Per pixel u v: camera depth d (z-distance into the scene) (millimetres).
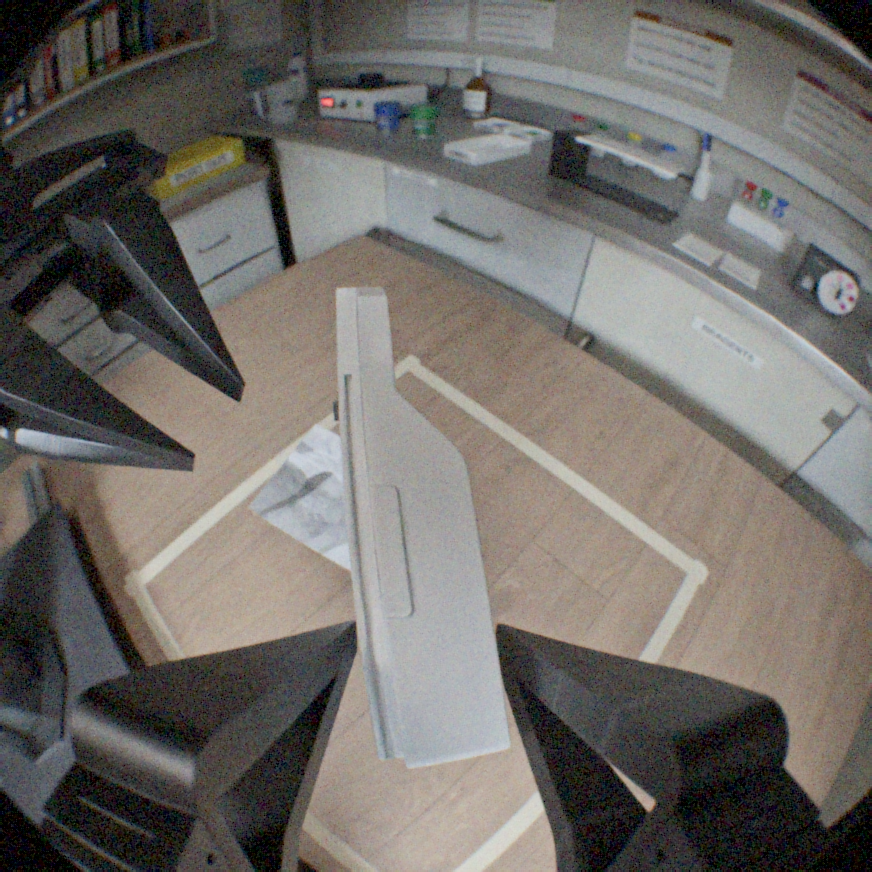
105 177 102
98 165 1052
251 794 54
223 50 1102
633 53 758
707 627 414
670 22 617
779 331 533
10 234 79
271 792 55
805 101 524
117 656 325
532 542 483
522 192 723
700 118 758
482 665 83
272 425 571
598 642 411
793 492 684
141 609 401
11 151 665
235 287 1473
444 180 853
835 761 267
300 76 1341
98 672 309
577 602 439
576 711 58
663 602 436
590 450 562
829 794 377
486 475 535
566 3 745
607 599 441
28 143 715
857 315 598
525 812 303
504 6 852
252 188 1264
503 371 644
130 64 719
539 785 67
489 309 736
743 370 646
